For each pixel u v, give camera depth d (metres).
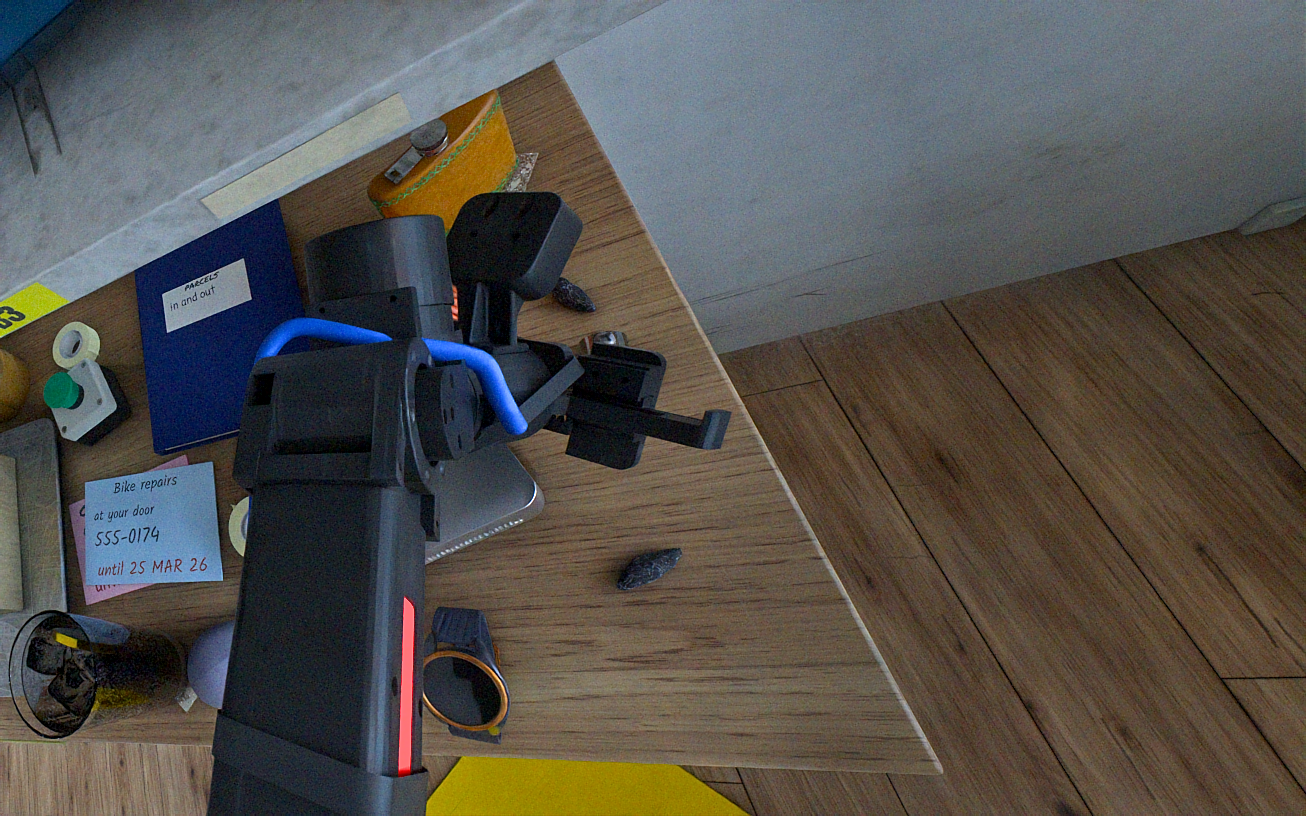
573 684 0.382
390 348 0.238
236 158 0.143
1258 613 0.683
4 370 0.753
